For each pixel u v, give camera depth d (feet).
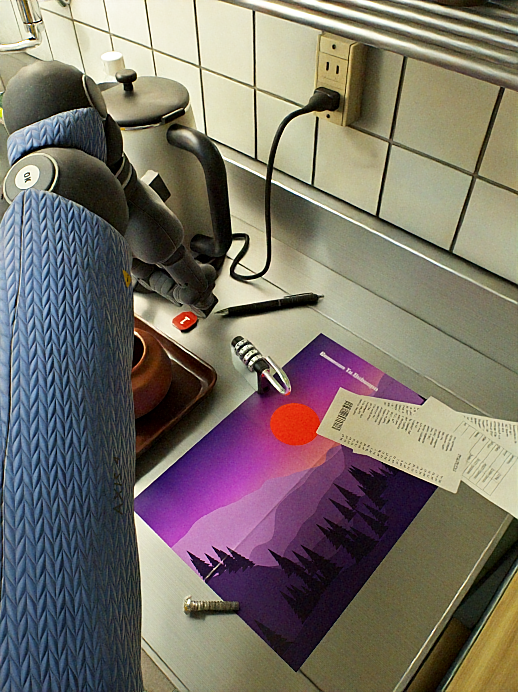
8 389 0.945
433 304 2.104
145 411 1.786
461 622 3.351
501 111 1.578
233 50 2.159
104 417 0.980
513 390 1.956
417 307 2.172
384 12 1.157
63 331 0.997
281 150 2.299
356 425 1.861
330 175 2.190
